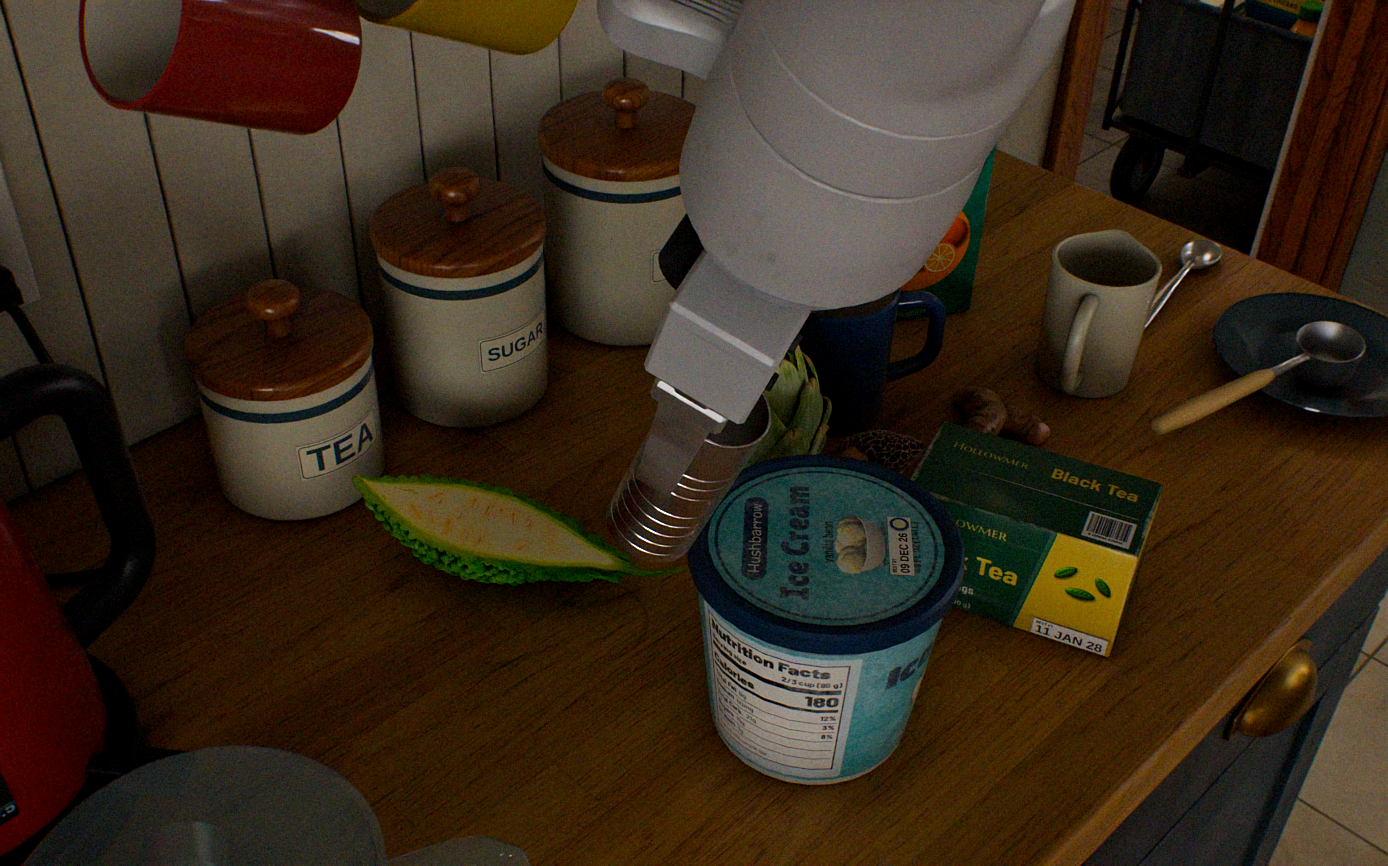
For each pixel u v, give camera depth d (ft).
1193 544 3.043
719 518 2.456
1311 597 2.935
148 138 2.885
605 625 2.821
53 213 2.815
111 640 2.757
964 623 2.850
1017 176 4.233
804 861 2.421
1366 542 3.067
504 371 3.197
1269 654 2.874
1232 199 10.304
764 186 1.207
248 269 3.195
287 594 2.862
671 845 2.438
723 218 1.273
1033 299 3.738
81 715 2.349
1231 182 10.493
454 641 2.778
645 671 2.733
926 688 2.719
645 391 3.397
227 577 2.894
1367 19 7.862
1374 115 8.098
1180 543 3.044
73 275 2.905
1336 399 3.416
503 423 3.291
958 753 2.604
